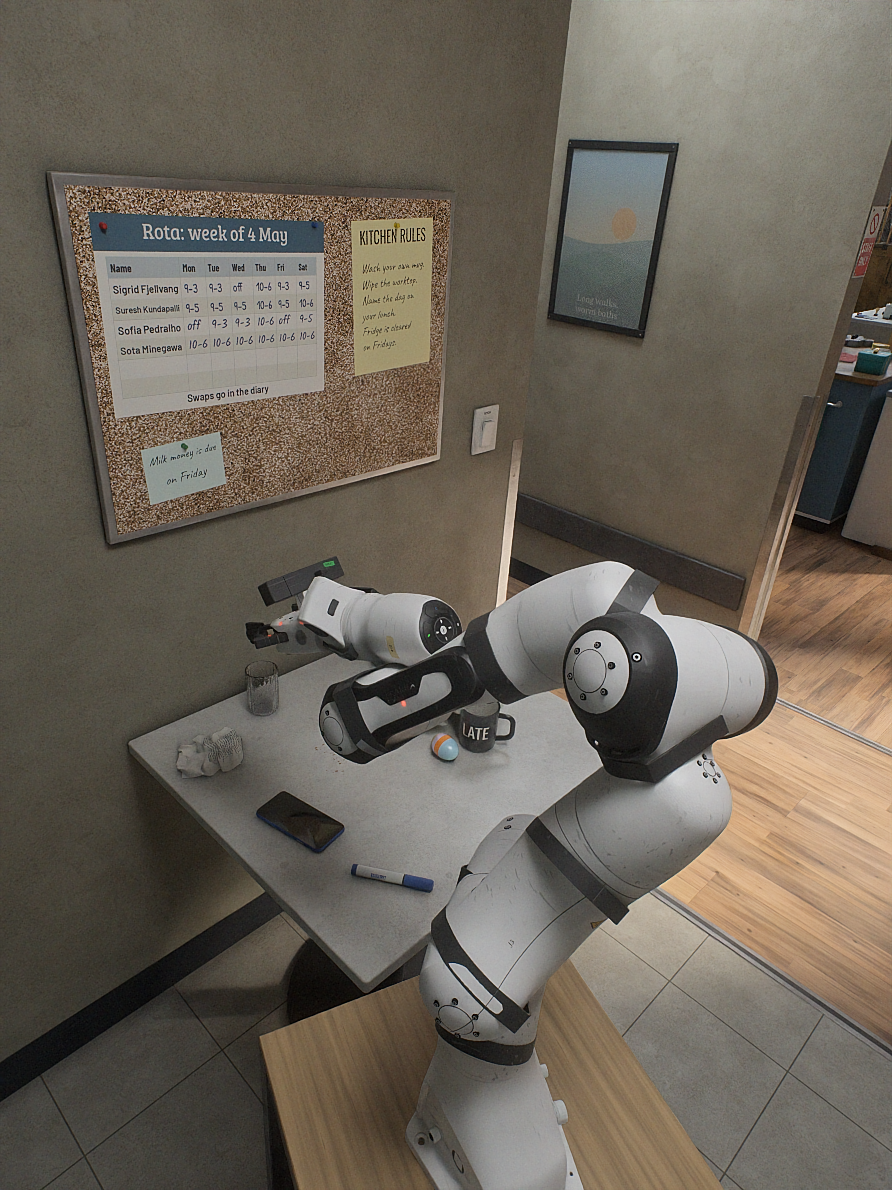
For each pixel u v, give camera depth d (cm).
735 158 270.2
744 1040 191.6
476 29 155.9
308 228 143.1
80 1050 180.1
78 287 120.2
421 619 93.1
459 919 77.3
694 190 282.4
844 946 217.0
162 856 177.5
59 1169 160.1
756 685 70.0
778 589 405.4
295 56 132.8
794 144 257.0
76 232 117.2
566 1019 111.3
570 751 163.7
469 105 161.1
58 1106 170.0
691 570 325.3
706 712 66.2
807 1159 170.1
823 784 274.7
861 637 366.9
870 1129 176.4
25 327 119.0
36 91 109.9
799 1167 168.6
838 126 247.5
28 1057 171.6
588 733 68.9
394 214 155.2
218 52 124.2
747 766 280.4
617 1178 94.7
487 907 75.9
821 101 248.8
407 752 160.2
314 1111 98.9
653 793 66.1
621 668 62.8
